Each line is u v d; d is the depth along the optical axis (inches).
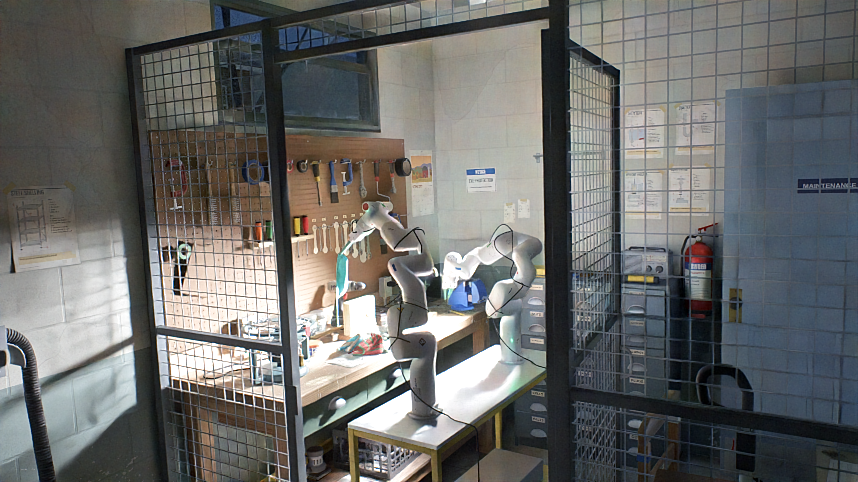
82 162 89.84
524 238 112.93
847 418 122.93
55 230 86.82
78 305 89.87
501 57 160.33
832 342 122.68
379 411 95.70
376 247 149.25
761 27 130.45
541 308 146.43
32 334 84.66
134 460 97.98
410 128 162.18
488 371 112.46
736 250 128.98
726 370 66.68
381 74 150.81
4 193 81.24
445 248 175.12
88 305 91.12
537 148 158.18
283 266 83.13
